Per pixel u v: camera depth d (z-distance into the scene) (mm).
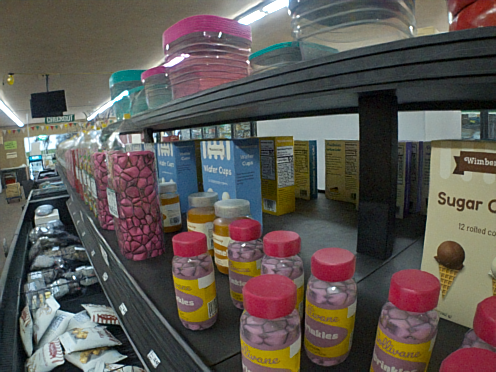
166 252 560
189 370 268
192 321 311
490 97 371
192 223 512
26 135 14243
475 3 232
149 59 5553
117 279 502
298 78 347
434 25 3703
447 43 204
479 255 253
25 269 2202
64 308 1833
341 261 233
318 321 241
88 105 10877
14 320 1464
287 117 847
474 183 251
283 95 366
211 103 513
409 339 176
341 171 878
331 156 900
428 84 224
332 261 235
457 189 267
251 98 423
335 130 1955
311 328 248
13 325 1413
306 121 2159
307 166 914
